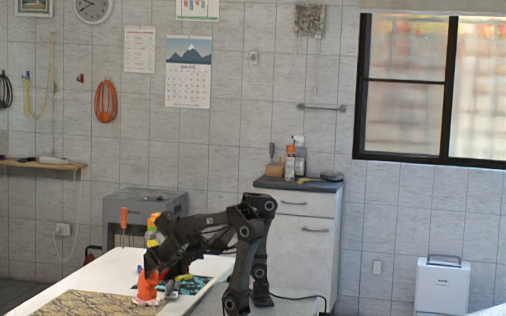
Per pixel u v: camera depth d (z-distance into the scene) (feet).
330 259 16.461
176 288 10.830
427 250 17.059
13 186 19.030
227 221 9.189
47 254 19.066
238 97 17.537
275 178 17.029
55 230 18.634
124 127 18.216
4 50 18.625
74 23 18.158
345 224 17.378
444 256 16.143
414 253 17.128
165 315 10.079
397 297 17.333
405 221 17.082
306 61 17.111
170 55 17.738
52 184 18.798
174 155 18.039
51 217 18.915
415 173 16.905
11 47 18.577
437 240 16.985
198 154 17.910
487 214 16.686
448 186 16.788
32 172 18.872
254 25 17.254
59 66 18.374
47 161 18.380
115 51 18.027
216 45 17.497
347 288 17.553
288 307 10.453
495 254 16.757
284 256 16.670
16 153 18.901
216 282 11.574
